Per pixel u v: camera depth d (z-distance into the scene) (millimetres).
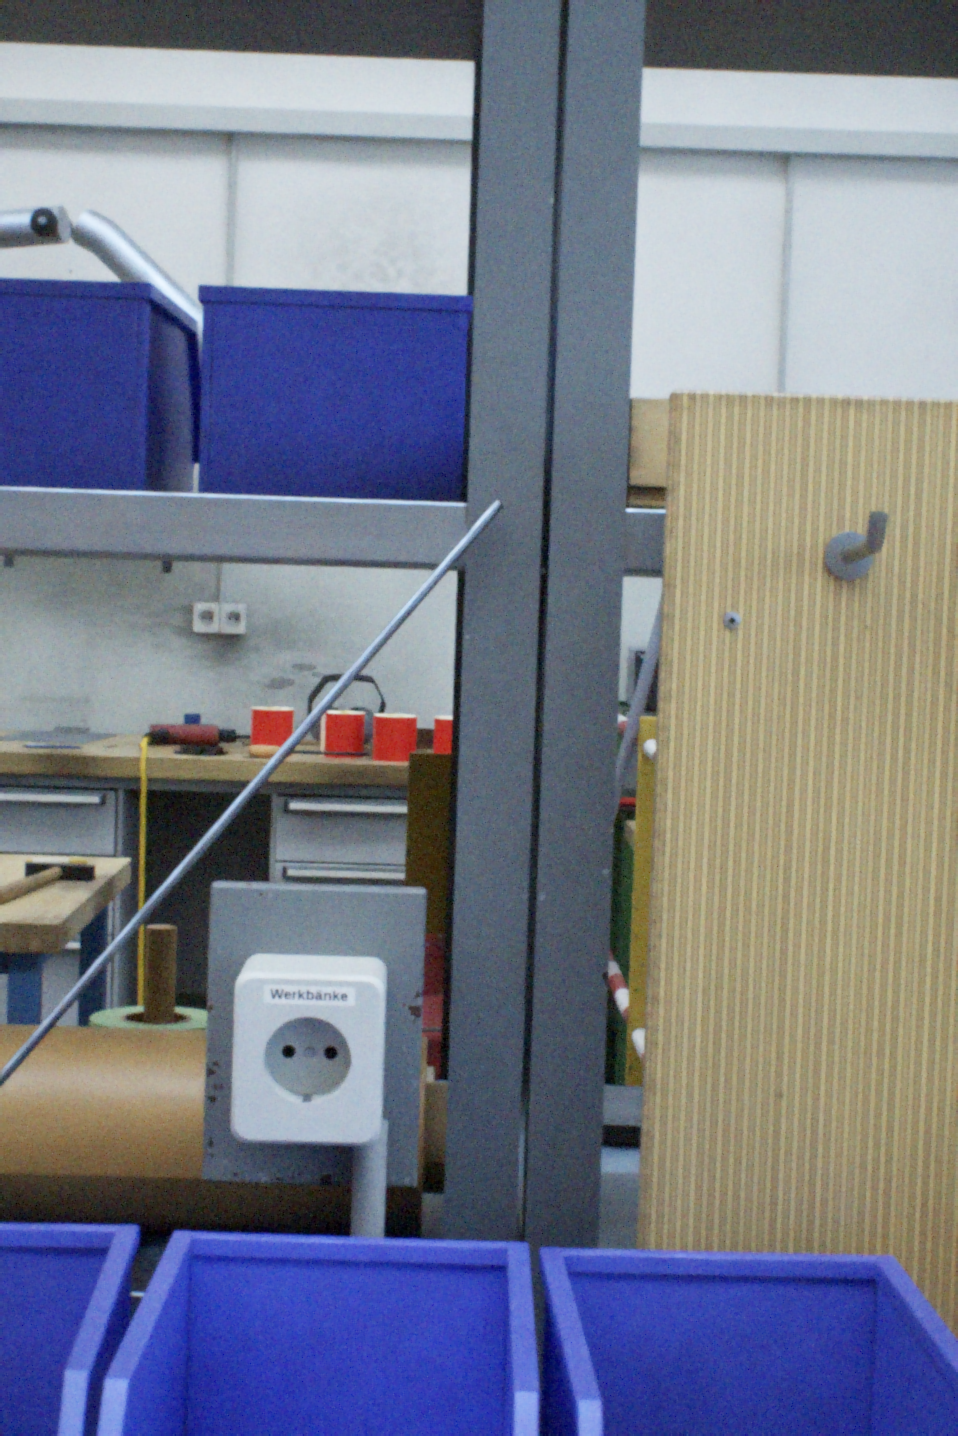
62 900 3244
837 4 1376
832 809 1026
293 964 1048
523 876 1094
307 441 1323
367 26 1469
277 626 5917
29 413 1320
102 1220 1186
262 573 5908
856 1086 1033
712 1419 1014
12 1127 1165
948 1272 1039
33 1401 1022
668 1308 1010
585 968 1097
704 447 1015
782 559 1019
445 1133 1193
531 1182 1103
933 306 5893
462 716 1089
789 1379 1014
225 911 1073
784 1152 1035
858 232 5879
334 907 1073
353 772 5200
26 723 5922
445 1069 1602
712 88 5852
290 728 5390
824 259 5882
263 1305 1015
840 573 1017
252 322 1318
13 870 3547
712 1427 1014
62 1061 1183
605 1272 1006
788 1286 1012
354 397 1323
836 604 1020
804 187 5871
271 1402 1017
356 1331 1015
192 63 5829
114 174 5843
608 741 1091
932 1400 911
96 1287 935
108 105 5773
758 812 1025
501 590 1086
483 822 1092
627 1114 1462
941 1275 1039
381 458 1325
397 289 5870
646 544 1089
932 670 1023
